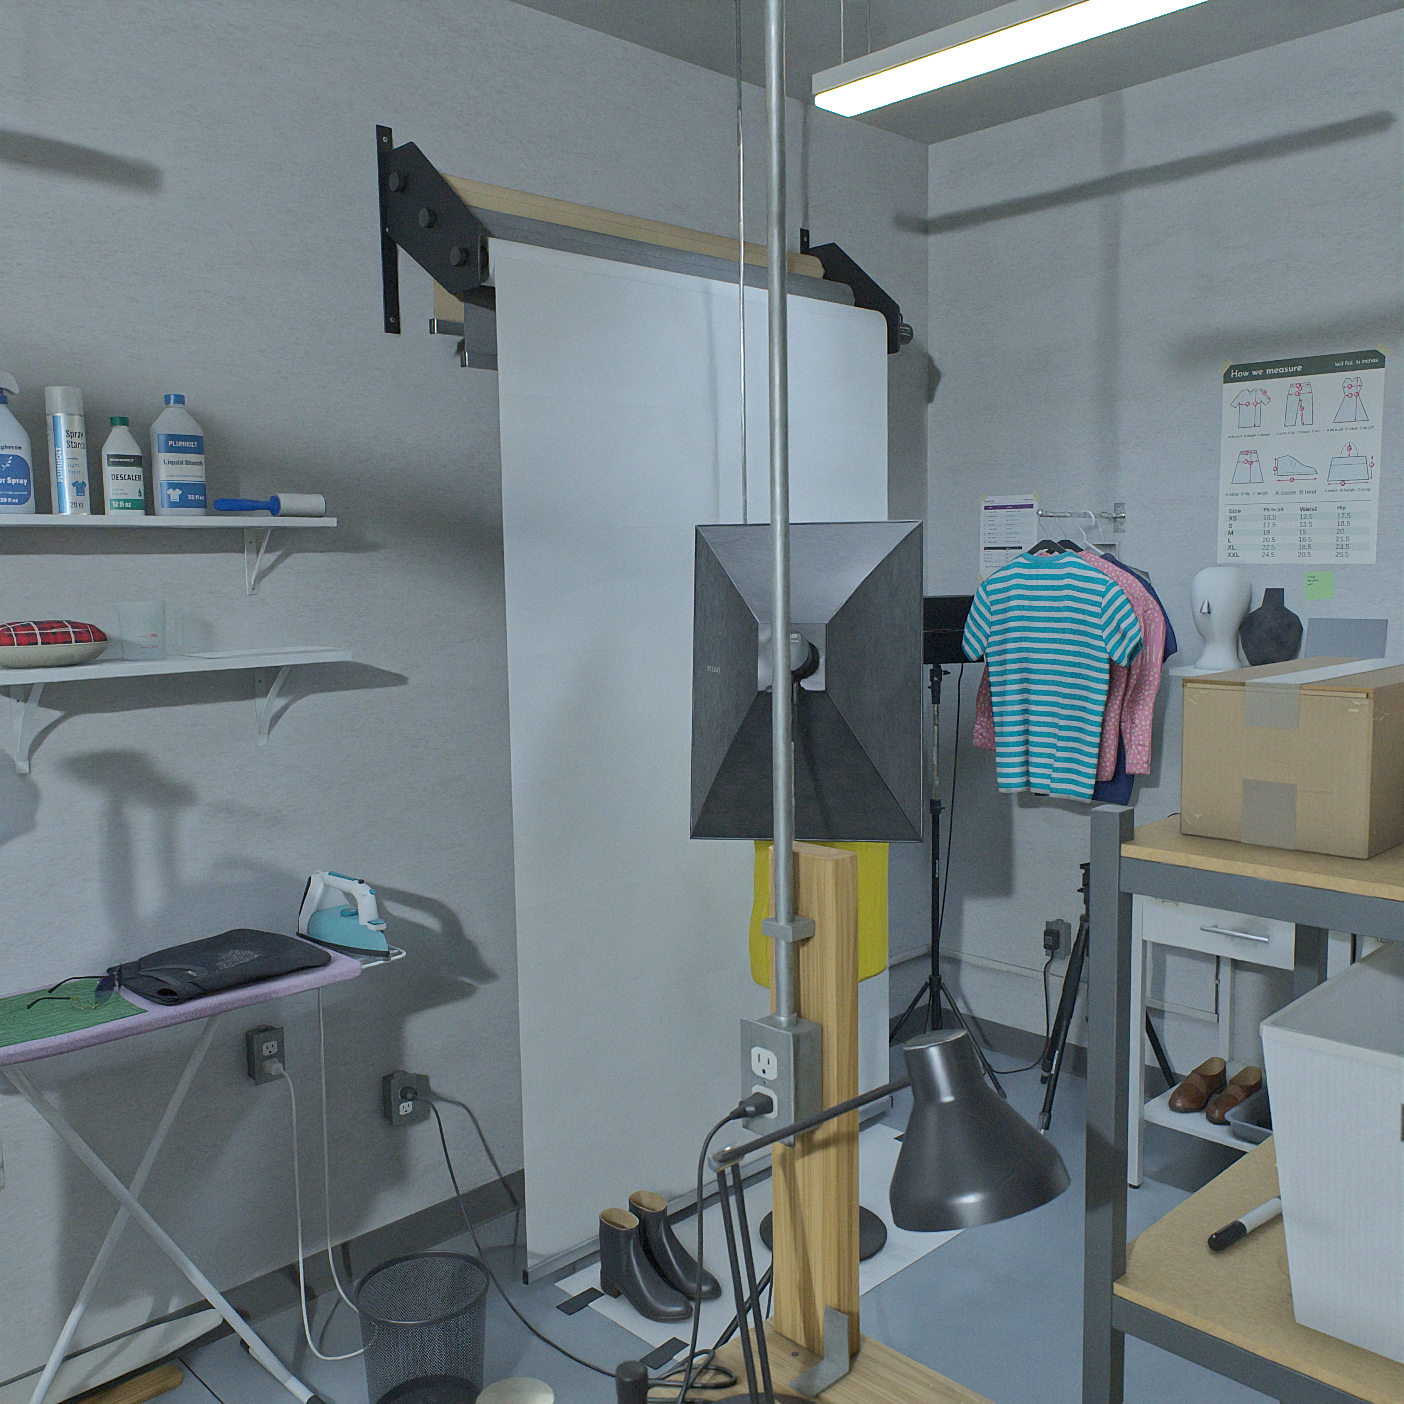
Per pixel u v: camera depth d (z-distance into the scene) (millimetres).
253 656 2644
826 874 1274
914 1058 983
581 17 3307
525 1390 1129
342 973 2589
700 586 2922
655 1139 3305
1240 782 1209
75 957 2634
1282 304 3607
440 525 3160
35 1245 2616
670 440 3190
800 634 2444
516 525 2889
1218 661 3668
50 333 2527
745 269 3506
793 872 1306
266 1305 2970
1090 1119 1264
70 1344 2676
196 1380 2748
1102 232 3966
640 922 3222
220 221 2742
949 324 4383
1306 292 3559
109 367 2606
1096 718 3646
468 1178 3342
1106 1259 1265
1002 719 3844
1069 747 3710
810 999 1304
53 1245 2640
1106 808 1234
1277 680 1197
